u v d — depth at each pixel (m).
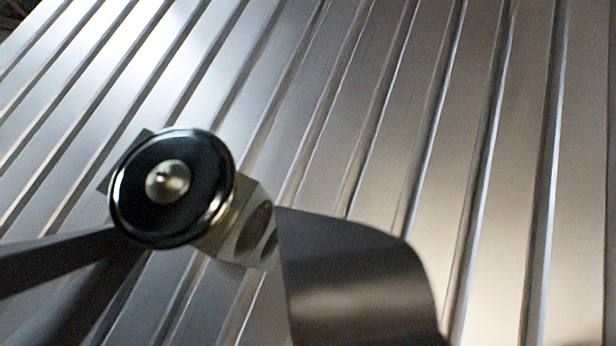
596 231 0.150
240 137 0.195
